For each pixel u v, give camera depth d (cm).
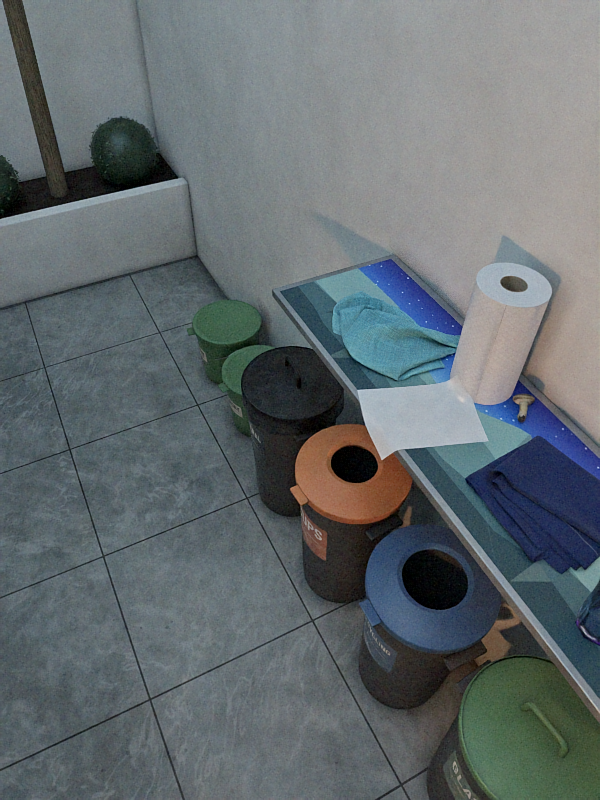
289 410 170.1
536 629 82.2
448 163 116.1
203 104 233.3
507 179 103.6
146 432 236.9
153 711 167.2
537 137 94.6
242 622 185.4
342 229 164.6
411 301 131.7
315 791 154.3
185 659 177.3
